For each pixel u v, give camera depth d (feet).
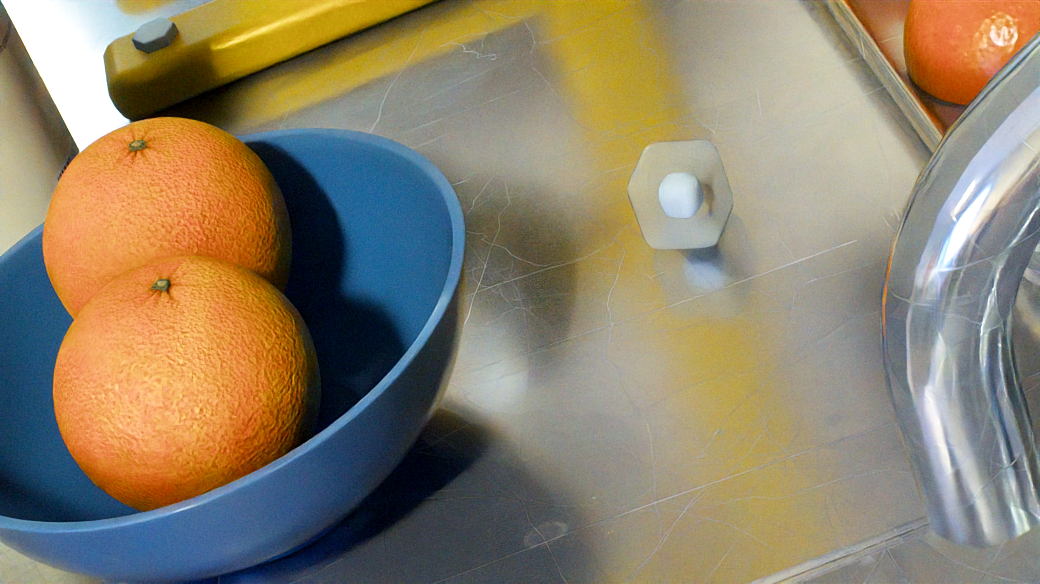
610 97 3.027
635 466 2.516
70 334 2.402
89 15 3.599
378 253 2.722
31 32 3.614
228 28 3.293
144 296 2.379
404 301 2.686
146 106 3.304
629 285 2.740
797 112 2.885
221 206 2.537
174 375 2.325
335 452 2.349
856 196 2.734
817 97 2.895
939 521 1.399
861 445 2.438
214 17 3.327
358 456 2.378
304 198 2.764
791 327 2.603
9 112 2.741
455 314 2.457
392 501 2.590
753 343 2.602
